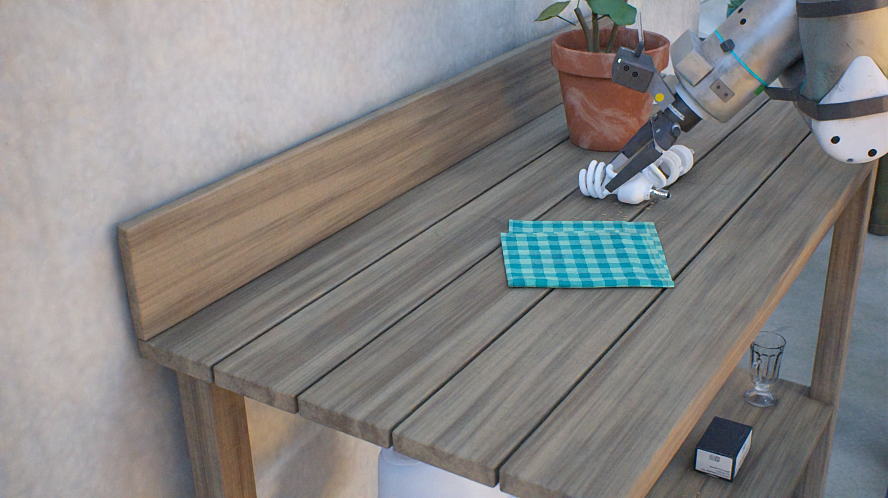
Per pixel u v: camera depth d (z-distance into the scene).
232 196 1.123
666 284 1.137
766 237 1.257
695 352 1.010
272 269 1.211
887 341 2.675
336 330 1.071
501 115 1.619
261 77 1.165
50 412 1.004
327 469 1.450
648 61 1.297
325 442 1.432
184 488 1.197
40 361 0.981
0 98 0.886
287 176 1.197
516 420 0.911
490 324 1.073
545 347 1.027
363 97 1.341
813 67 1.145
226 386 1.010
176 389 1.151
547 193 1.413
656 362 0.994
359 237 1.290
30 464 0.996
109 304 1.041
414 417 0.919
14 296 0.941
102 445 1.072
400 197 1.412
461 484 1.225
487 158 1.551
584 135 1.562
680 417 0.908
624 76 1.275
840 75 1.127
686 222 1.308
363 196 1.339
